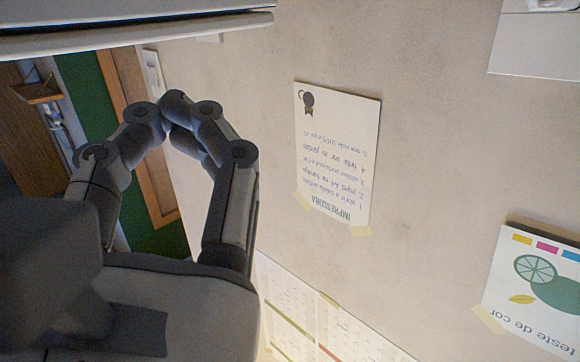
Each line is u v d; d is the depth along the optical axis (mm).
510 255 363
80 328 80
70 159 2129
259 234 759
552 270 339
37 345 88
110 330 90
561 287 341
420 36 342
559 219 320
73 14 240
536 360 397
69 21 240
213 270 111
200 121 161
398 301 524
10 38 223
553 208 319
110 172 155
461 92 336
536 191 324
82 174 146
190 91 721
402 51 361
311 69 461
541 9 242
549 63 272
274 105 545
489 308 412
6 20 217
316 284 674
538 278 353
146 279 104
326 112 471
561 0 231
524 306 378
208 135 157
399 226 462
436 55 338
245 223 133
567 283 335
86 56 1514
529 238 339
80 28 263
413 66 359
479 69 316
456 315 454
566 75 267
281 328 882
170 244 2179
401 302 520
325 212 562
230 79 602
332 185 523
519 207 340
